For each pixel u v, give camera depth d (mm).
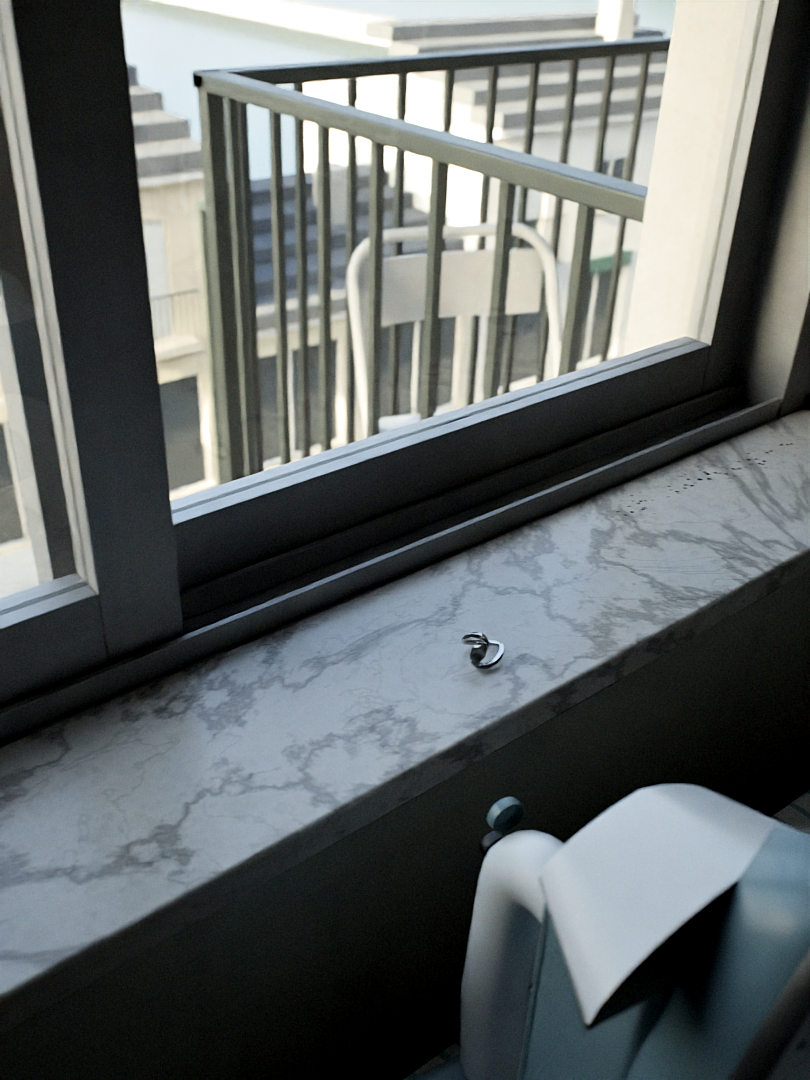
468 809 546
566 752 587
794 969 250
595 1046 312
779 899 256
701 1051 270
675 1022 280
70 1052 427
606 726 604
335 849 484
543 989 334
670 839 290
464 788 534
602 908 283
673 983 282
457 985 628
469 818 550
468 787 536
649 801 307
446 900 573
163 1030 461
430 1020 625
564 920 291
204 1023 478
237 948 469
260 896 463
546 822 609
